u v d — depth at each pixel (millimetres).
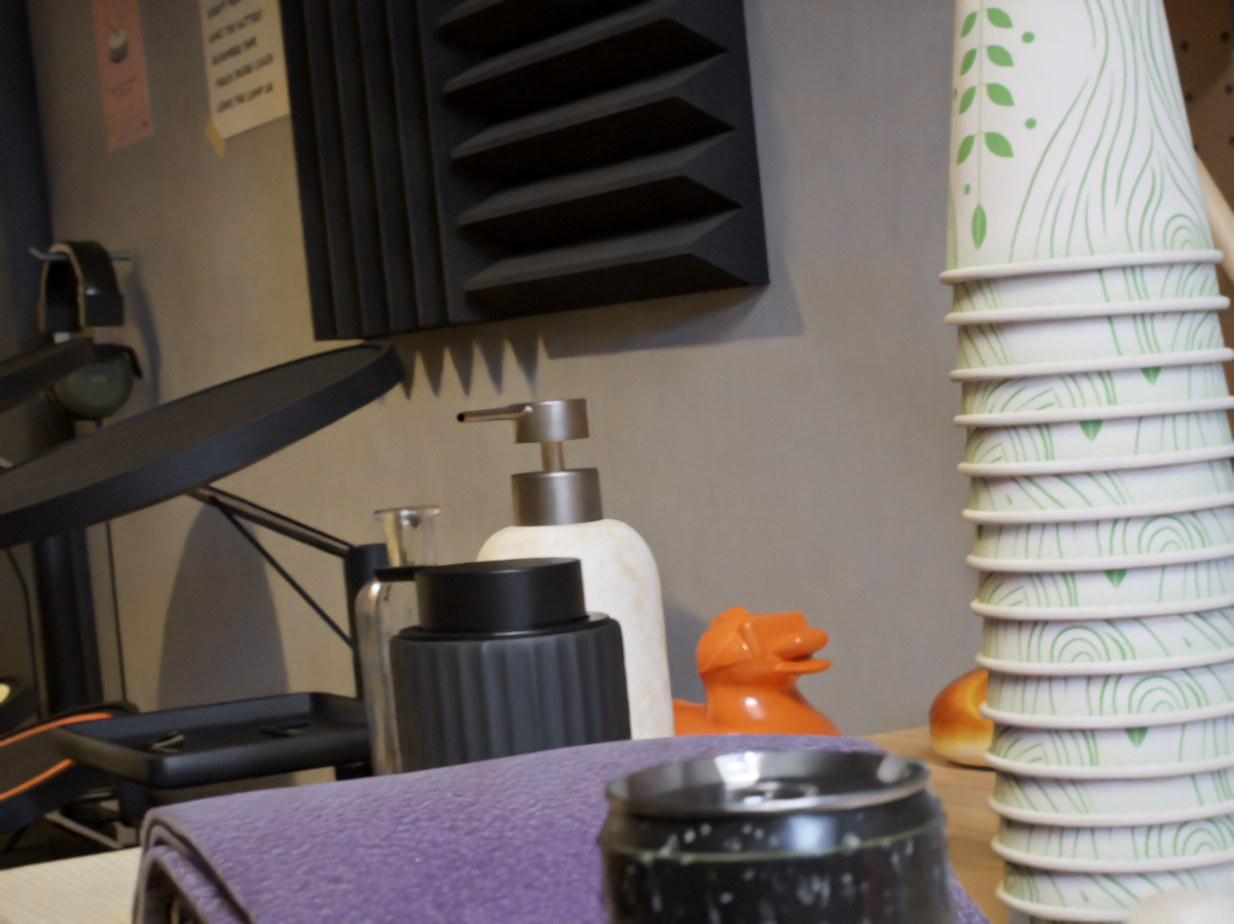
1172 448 679
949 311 1274
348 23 1809
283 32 1899
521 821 653
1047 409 681
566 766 696
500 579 814
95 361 2392
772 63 1394
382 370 1441
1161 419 678
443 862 635
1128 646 680
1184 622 682
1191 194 688
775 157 1402
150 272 2410
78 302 2495
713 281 1436
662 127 1451
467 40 1661
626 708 837
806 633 994
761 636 997
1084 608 680
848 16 1324
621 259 1468
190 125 2261
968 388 707
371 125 1771
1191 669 683
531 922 627
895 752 1119
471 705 807
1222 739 688
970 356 701
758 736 722
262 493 2202
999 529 698
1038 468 681
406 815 653
